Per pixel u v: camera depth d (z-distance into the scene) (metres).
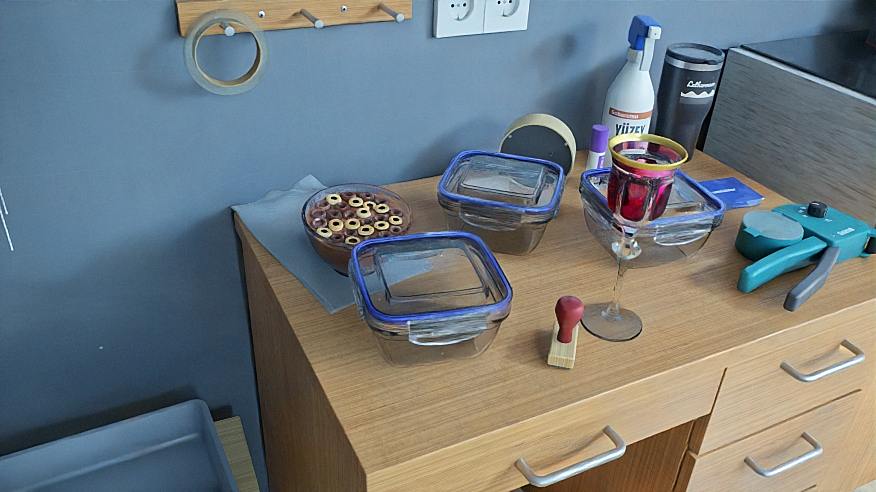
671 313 0.844
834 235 0.936
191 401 1.045
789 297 0.836
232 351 1.138
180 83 0.902
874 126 1.059
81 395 1.056
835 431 1.080
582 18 1.125
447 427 0.674
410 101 1.061
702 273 0.920
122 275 0.993
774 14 1.310
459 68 1.071
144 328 1.048
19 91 0.826
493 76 1.104
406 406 0.695
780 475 1.069
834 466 1.452
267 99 0.962
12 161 0.859
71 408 1.059
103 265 0.973
